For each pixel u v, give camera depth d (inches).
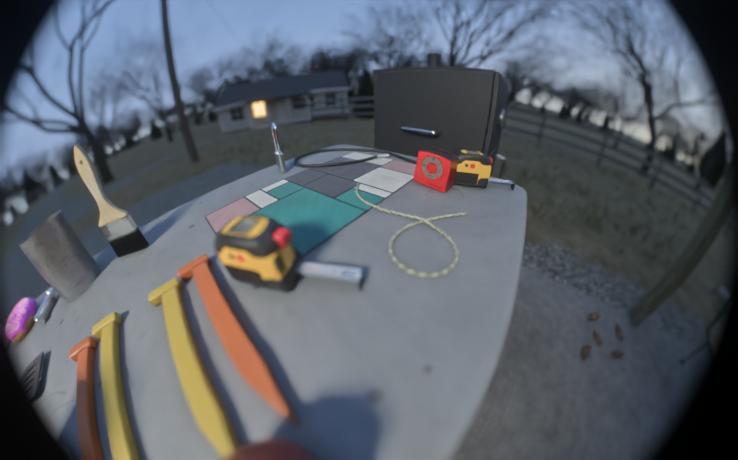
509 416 18.05
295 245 9.83
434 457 2.89
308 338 5.97
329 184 15.70
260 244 6.15
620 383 13.45
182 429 2.84
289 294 7.46
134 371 3.74
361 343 5.83
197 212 13.34
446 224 10.88
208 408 3.37
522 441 14.25
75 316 4.34
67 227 5.21
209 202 14.63
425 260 8.74
